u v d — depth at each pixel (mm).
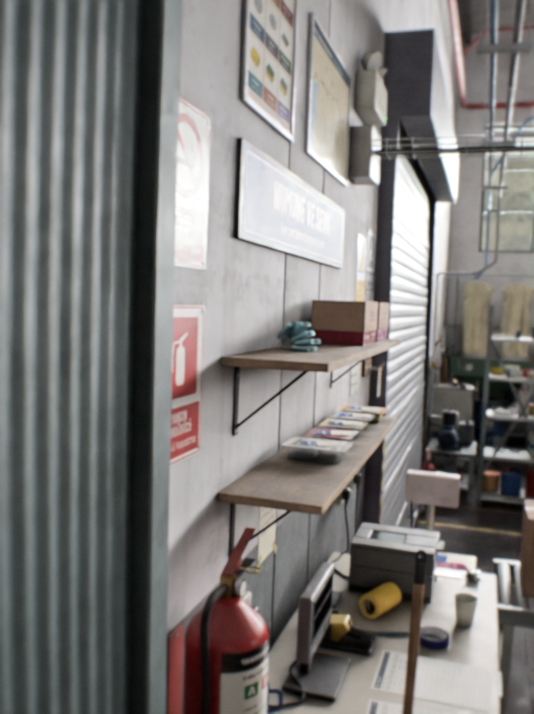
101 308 803
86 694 810
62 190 715
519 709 2986
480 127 8915
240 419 1567
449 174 4718
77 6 709
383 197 3253
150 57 853
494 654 1852
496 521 5748
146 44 854
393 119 3212
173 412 1217
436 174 4556
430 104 3152
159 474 915
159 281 882
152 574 911
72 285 737
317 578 1704
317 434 1936
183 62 1173
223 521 1499
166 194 886
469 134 7839
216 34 1302
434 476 2731
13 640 677
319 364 1353
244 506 1630
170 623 1260
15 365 659
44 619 722
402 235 4015
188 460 1298
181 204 1197
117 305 838
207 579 1427
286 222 1783
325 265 2287
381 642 1908
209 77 1283
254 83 1506
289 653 1832
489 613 2110
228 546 1539
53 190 694
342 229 2458
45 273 692
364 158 2530
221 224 1387
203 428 1360
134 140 852
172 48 875
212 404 1398
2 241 625
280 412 1880
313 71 1978
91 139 755
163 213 881
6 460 654
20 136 642
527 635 3698
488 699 1628
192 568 1346
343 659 1782
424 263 5492
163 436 920
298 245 1907
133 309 877
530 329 8836
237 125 1438
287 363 1375
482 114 8895
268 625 1889
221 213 1383
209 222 1327
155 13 847
